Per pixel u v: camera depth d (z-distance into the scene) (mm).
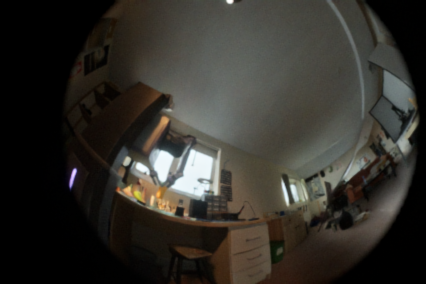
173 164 1232
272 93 1338
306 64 1011
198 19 618
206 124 1670
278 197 1868
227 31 775
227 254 345
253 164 2107
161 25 533
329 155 2465
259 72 1138
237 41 867
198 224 399
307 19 552
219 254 378
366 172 1414
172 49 819
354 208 622
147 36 563
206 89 1262
